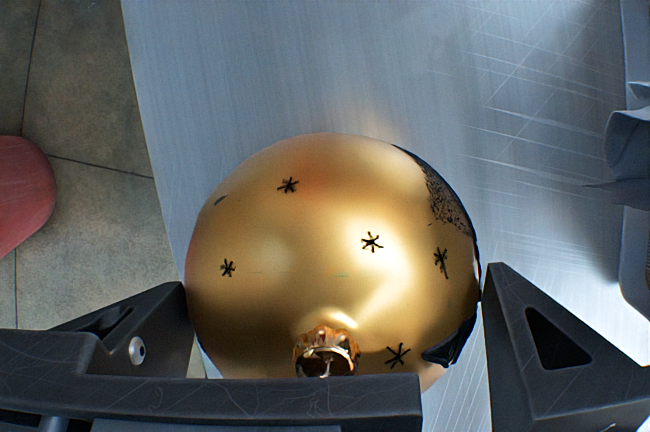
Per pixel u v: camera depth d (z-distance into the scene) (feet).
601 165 0.535
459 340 0.372
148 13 0.517
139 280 3.334
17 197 2.636
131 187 3.180
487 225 0.558
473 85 0.522
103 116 3.075
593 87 0.514
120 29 2.937
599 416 0.283
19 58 2.997
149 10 0.516
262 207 0.347
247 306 0.336
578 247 0.560
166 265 3.297
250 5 0.512
